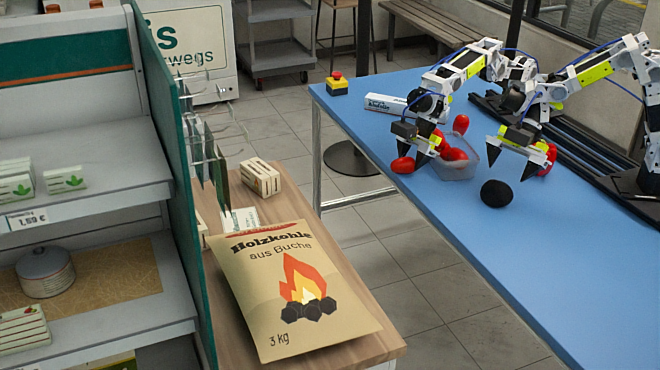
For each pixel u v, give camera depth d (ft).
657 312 4.227
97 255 4.249
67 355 3.476
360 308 4.185
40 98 3.678
